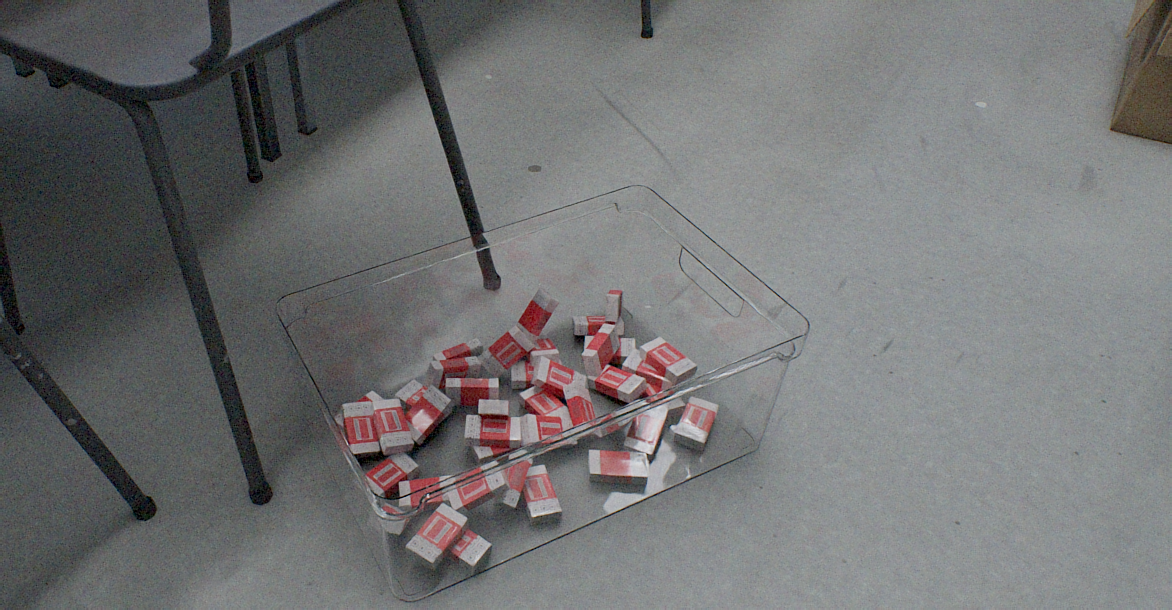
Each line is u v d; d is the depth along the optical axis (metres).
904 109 1.528
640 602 0.866
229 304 1.211
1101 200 1.319
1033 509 0.929
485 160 1.453
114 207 1.389
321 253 1.286
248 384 1.099
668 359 1.035
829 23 1.781
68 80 0.802
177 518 0.956
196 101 1.630
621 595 0.872
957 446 0.992
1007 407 1.031
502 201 1.367
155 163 0.781
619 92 1.603
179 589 0.894
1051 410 1.026
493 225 1.322
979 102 1.537
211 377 1.110
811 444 1.001
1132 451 0.979
